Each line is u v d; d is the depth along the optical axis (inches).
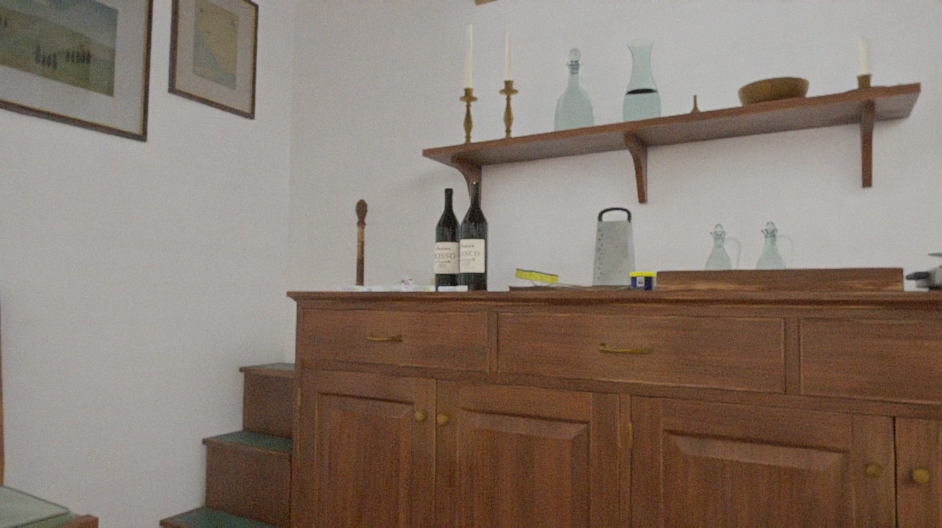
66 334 66.77
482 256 64.33
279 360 93.11
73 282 67.50
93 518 50.37
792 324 43.38
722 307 45.66
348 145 89.78
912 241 55.63
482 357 55.60
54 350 65.68
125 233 72.72
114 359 71.30
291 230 94.60
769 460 43.79
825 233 59.11
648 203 67.72
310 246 92.45
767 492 43.68
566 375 51.57
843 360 41.78
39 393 64.31
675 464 47.05
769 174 61.84
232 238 86.05
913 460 39.54
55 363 65.74
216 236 83.76
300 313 66.91
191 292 80.27
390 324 60.91
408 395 59.40
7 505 50.55
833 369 42.04
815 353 42.63
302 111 94.81
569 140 65.54
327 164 91.63
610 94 70.53
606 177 70.25
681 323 47.19
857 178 58.03
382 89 87.19
